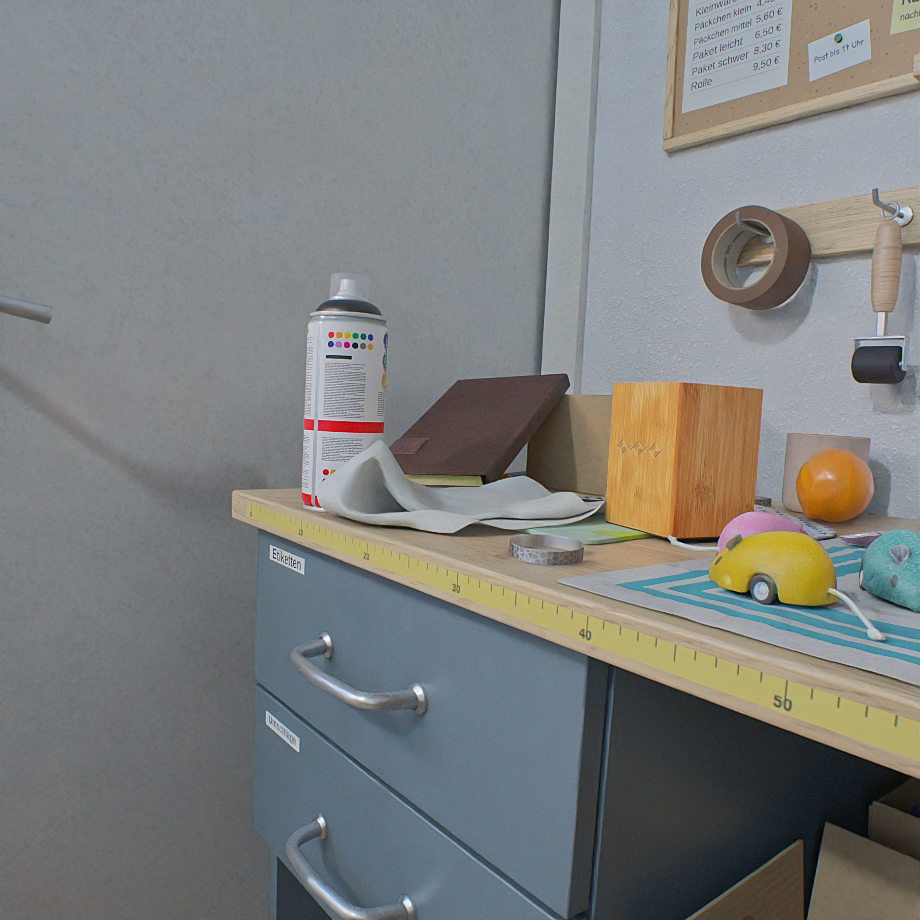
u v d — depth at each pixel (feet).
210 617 2.853
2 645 2.393
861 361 2.407
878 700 0.815
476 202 3.503
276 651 2.223
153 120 2.544
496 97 3.521
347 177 3.054
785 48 2.774
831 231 2.640
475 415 2.712
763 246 2.853
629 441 1.852
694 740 1.464
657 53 3.294
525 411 2.617
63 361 2.439
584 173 3.582
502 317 3.674
